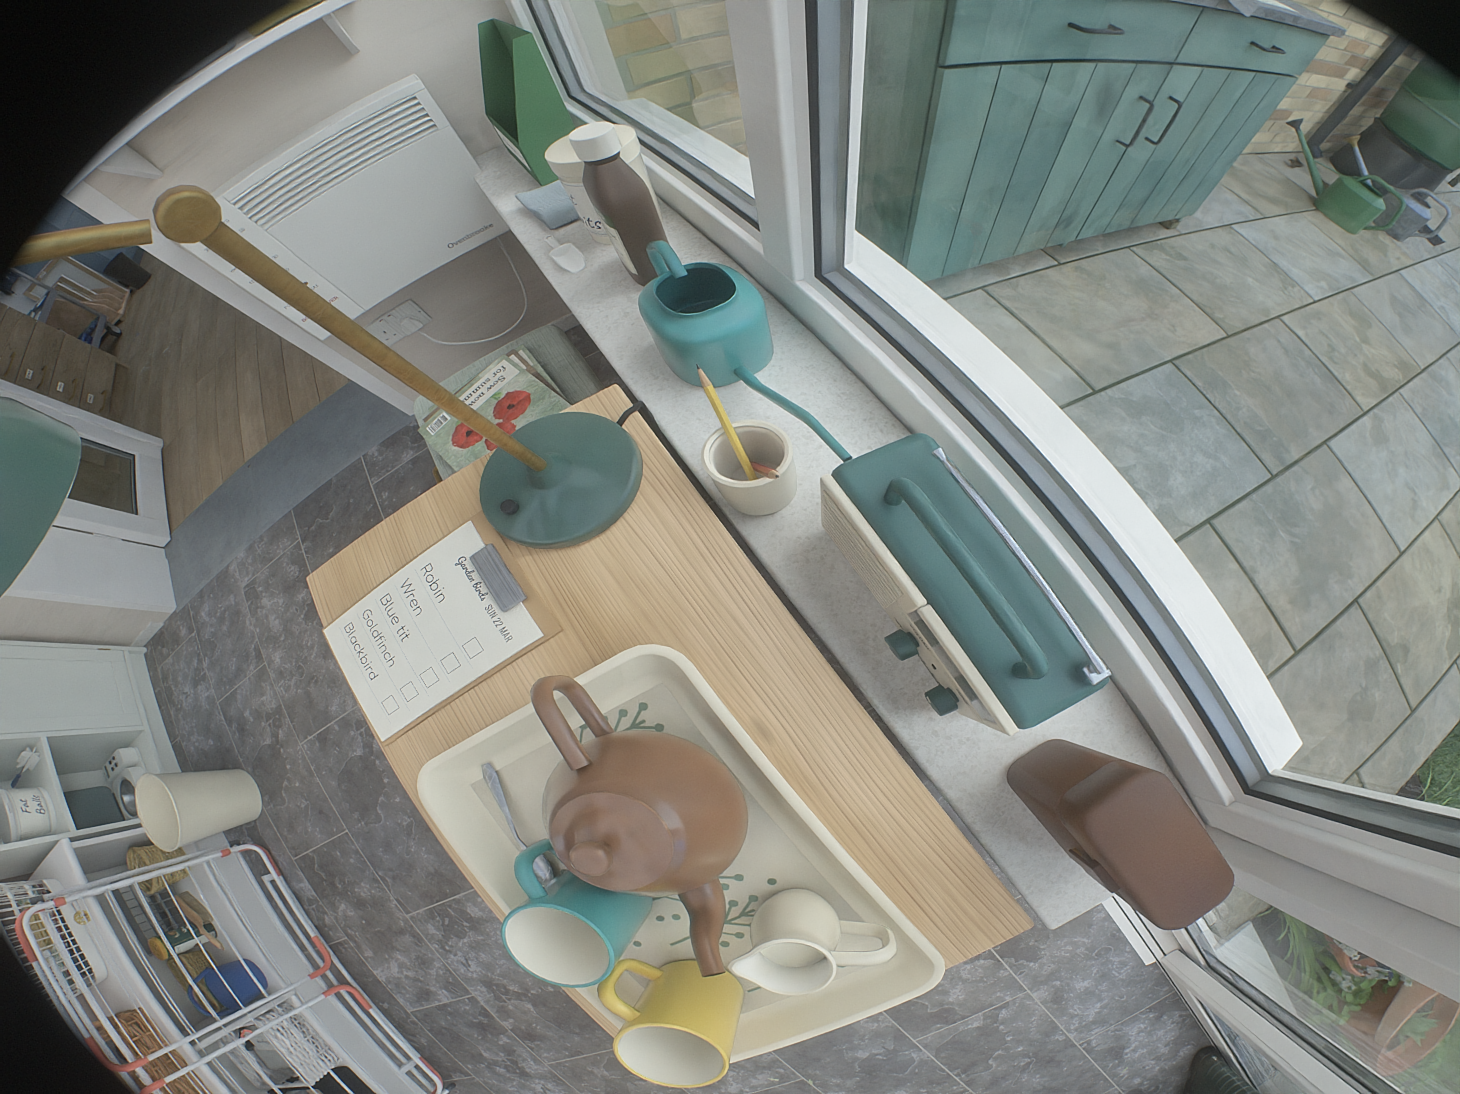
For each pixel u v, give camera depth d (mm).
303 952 920
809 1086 878
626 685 387
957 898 365
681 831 275
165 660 1048
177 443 1162
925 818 375
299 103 312
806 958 306
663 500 413
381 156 441
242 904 876
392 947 932
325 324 159
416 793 381
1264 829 325
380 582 405
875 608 454
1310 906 254
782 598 1047
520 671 395
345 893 953
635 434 422
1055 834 388
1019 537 436
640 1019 268
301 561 1080
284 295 133
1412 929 176
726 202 449
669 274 399
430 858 972
